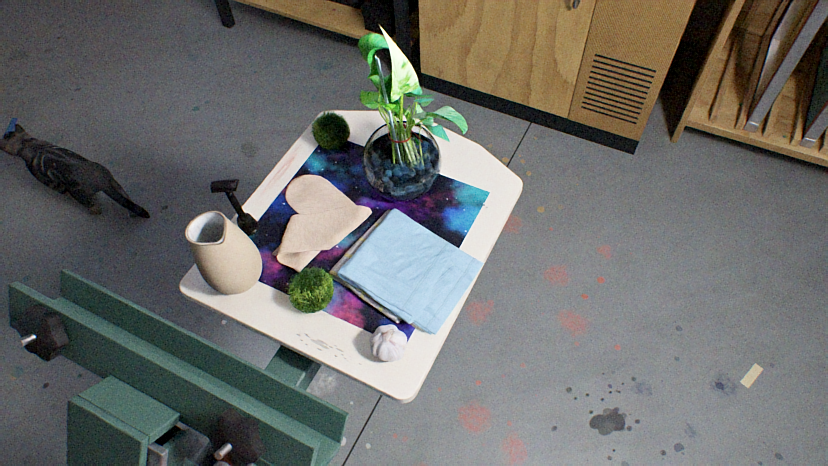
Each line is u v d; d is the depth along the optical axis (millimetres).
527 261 1917
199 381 569
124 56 2563
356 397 1683
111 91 2441
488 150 2192
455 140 1059
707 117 2083
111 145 2269
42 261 1981
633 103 1962
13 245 2021
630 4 1713
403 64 798
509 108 2261
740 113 2055
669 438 1593
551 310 1816
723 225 1970
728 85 2168
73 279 686
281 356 903
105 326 674
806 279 1848
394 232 928
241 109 2357
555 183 2094
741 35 2275
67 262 1975
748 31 2322
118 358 598
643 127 2017
